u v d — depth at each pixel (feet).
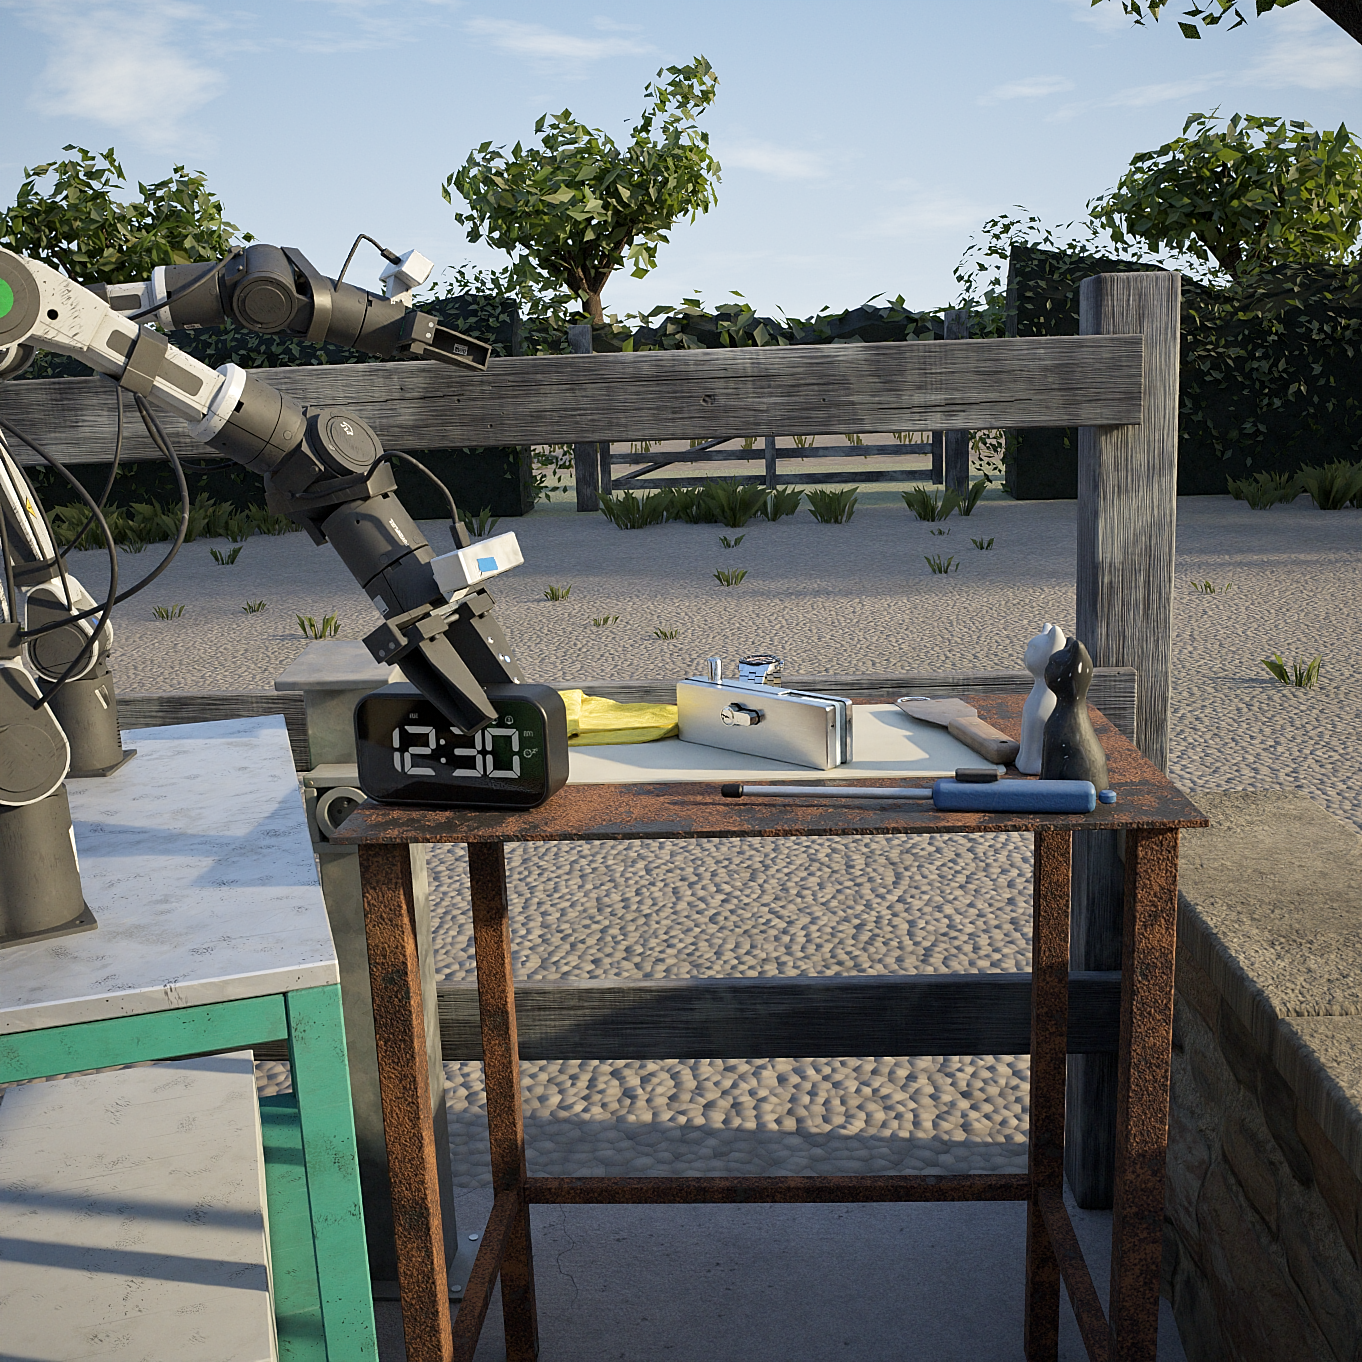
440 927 8.945
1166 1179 4.803
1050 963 4.391
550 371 4.951
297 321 4.291
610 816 3.276
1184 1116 4.709
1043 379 4.866
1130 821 3.093
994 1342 4.820
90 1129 4.400
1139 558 5.053
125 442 5.080
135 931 3.021
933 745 3.773
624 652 18.113
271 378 5.007
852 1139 6.239
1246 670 15.615
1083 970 5.394
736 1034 5.407
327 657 4.846
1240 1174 4.115
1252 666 15.812
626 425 4.974
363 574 3.299
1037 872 4.361
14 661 2.933
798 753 3.618
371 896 3.274
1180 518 31.992
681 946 8.498
